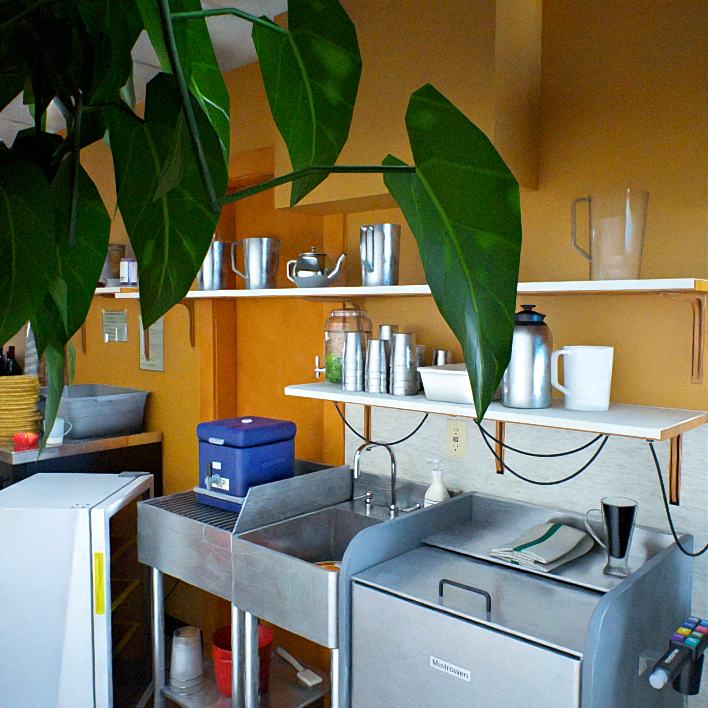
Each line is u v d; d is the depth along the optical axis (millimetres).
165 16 168
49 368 277
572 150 1841
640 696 1448
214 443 2283
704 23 1618
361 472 2347
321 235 2595
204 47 248
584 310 1842
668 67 1674
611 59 1762
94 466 2934
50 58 208
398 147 1921
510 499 1988
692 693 1364
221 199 162
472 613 1452
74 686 2274
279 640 2867
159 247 248
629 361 1771
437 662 1494
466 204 144
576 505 1880
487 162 136
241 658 2081
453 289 156
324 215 2418
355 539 1686
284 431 2317
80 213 295
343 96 191
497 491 2039
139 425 3184
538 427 1942
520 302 1963
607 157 1781
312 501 2243
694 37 1633
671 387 1707
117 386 3398
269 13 2205
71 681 2273
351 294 1955
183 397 3054
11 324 254
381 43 1942
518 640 1364
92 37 252
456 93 1791
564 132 1853
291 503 2174
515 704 1375
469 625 1436
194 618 3083
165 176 195
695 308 1633
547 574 1634
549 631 1372
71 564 2245
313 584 1757
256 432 2224
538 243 1918
